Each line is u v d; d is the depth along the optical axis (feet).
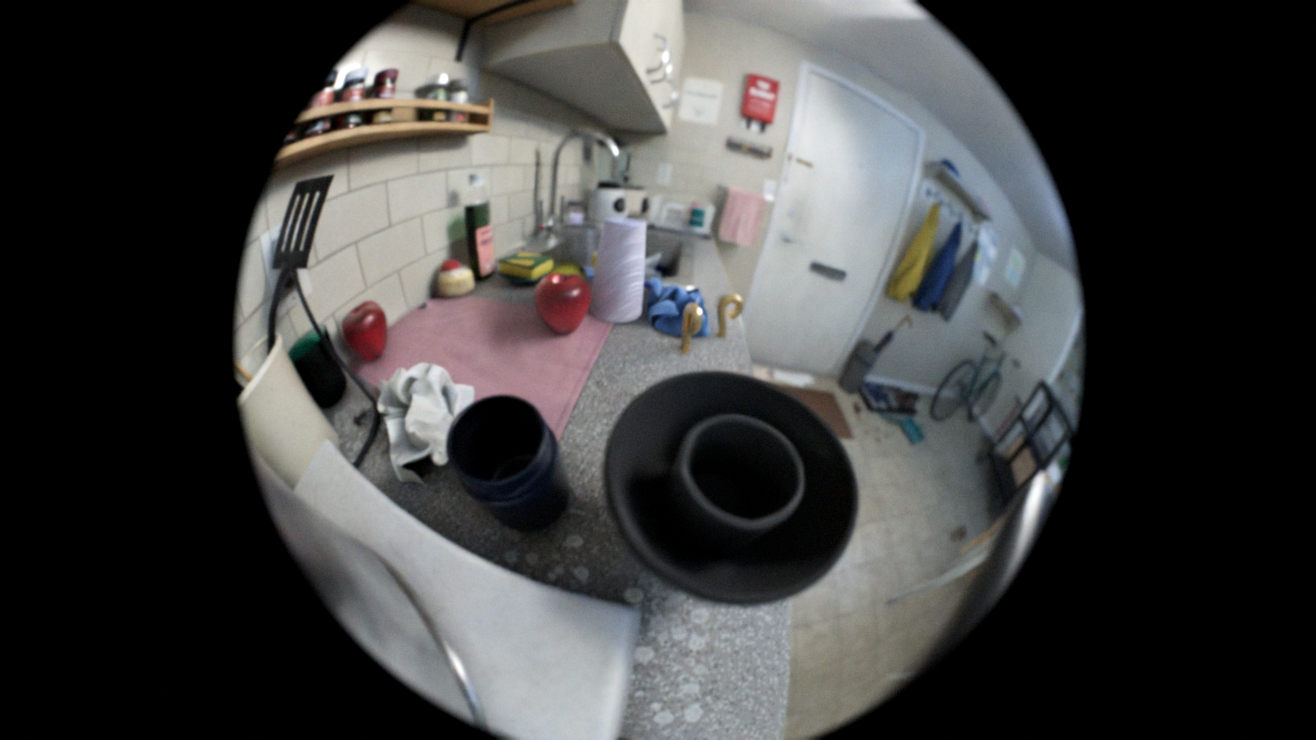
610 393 0.961
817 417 0.488
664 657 0.298
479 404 0.487
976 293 4.091
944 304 4.348
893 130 2.820
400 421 0.561
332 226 0.476
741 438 0.503
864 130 3.061
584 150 3.073
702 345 1.305
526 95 1.484
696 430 0.445
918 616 1.132
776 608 0.396
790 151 3.688
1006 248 2.896
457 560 0.249
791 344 6.012
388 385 0.566
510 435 0.604
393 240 0.913
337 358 0.512
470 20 0.457
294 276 0.267
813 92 2.903
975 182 2.508
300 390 0.273
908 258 3.973
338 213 0.486
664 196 4.330
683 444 0.420
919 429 4.694
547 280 1.074
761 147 3.749
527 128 1.741
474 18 0.454
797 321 5.666
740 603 0.206
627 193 3.814
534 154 2.029
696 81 3.195
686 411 0.577
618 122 3.212
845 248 4.544
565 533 0.530
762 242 4.816
